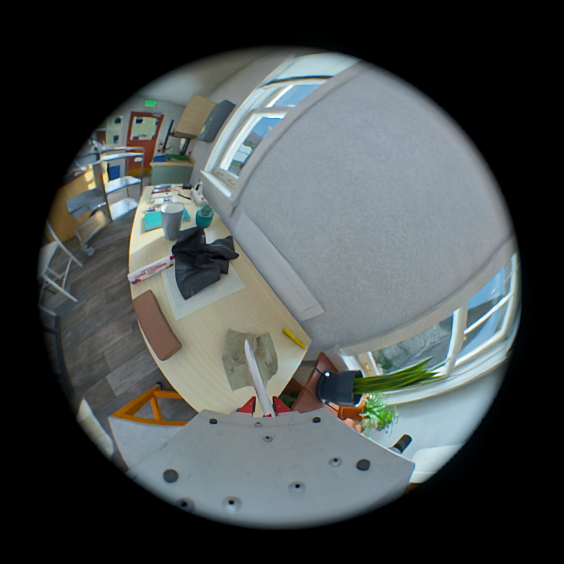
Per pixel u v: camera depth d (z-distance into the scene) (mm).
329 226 252
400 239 148
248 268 405
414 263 139
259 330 308
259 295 374
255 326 307
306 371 604
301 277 366
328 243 274
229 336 240
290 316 410
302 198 254
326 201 223
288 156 193
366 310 272
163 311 165
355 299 285
